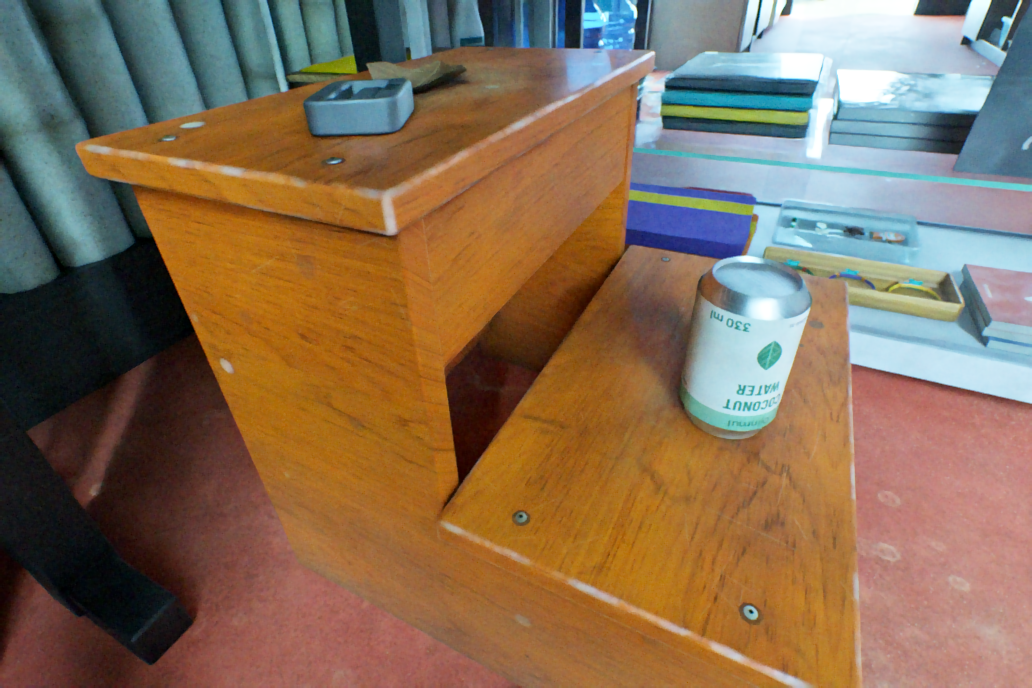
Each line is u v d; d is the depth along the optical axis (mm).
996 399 682
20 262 663
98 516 585
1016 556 505
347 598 497
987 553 509
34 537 440
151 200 314
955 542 520
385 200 209
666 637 271
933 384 710
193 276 336
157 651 454
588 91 376
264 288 306
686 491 334
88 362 750
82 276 720
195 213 299
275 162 247
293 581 513
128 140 293
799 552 297
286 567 526
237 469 634
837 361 434
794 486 334
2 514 416
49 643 474
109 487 619
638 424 384
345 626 476
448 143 263
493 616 386
